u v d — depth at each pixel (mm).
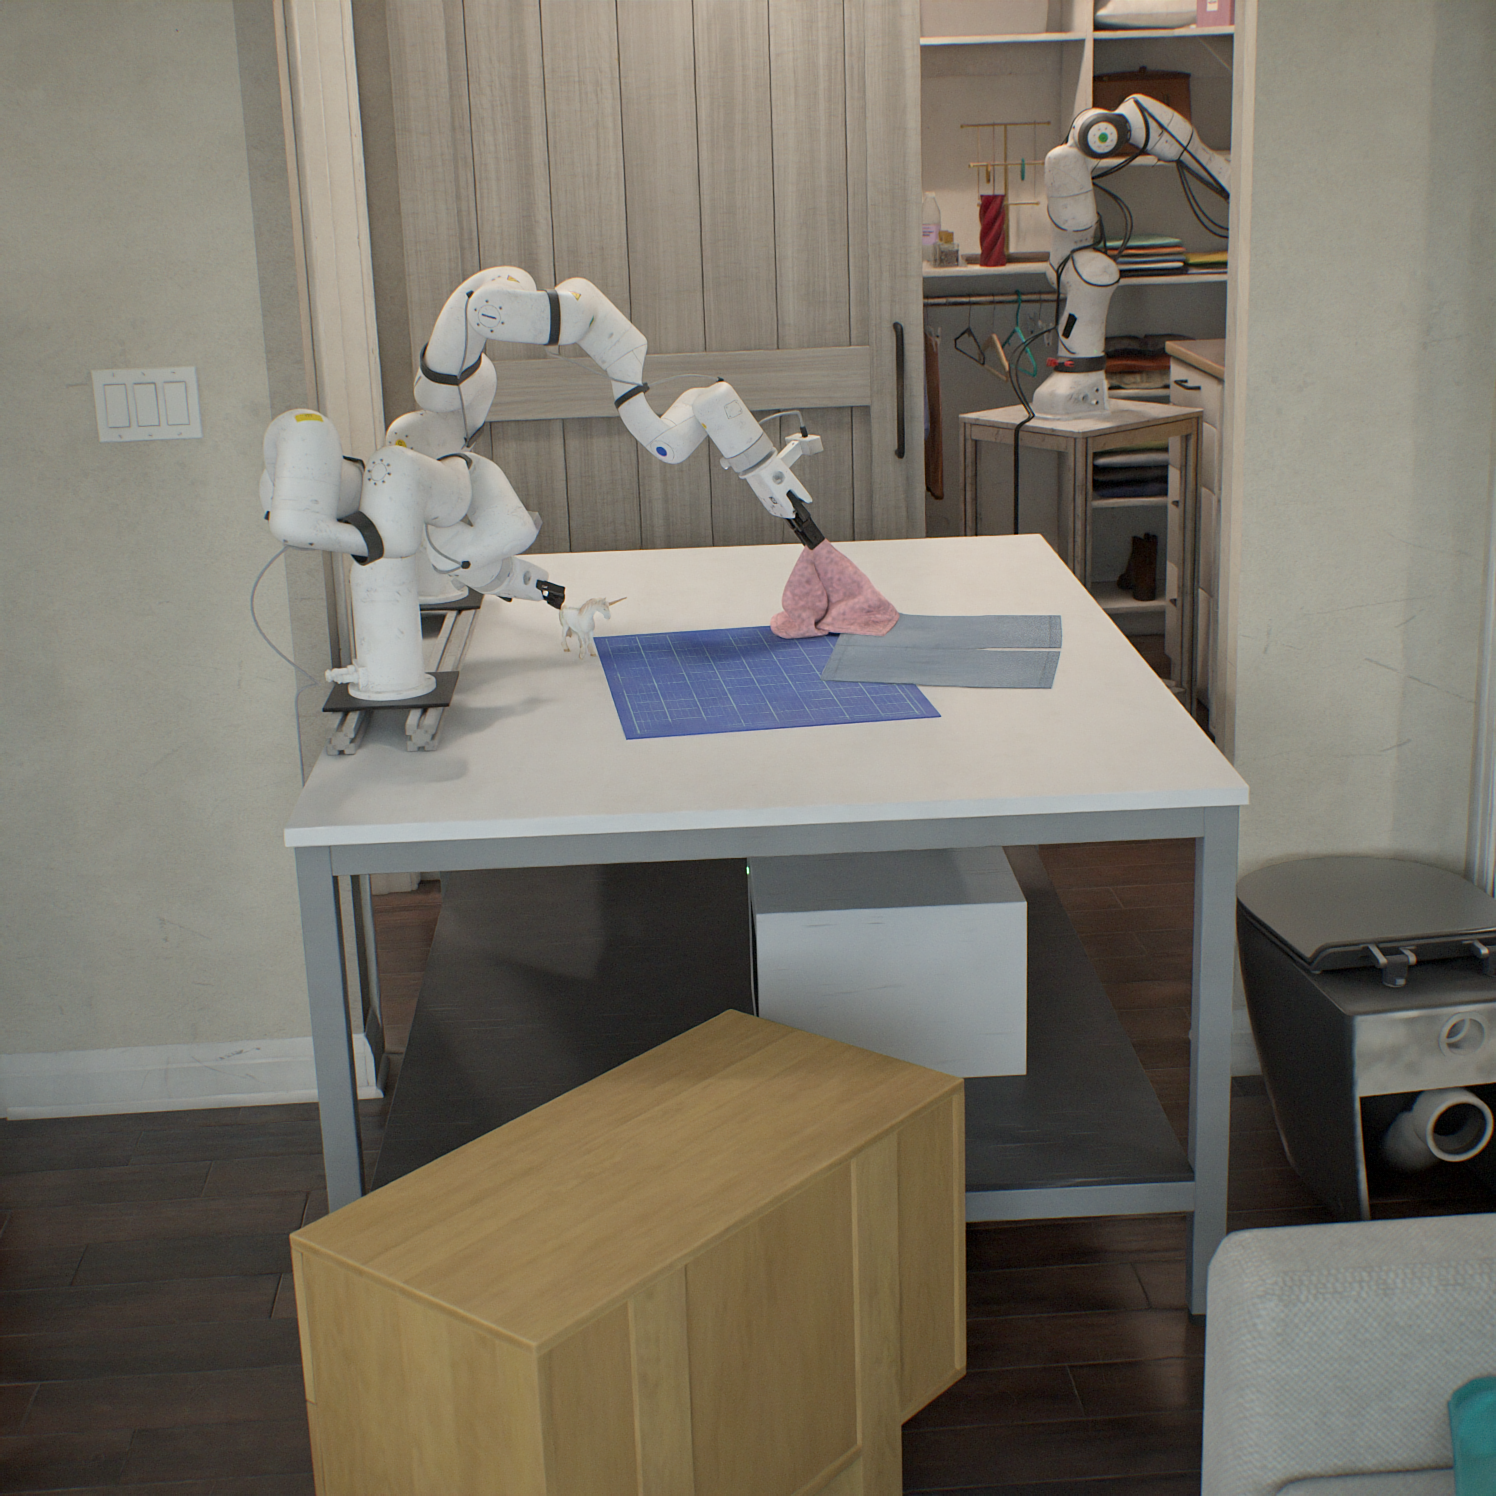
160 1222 3496
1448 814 3788
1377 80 3439
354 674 3254
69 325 3520
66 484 3589
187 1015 3857
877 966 3298
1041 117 6658
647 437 3644
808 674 3469
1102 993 3639
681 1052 2783
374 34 4453
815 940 3283
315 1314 2384
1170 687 5747
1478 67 3444
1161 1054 3962
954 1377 2779
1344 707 3721
